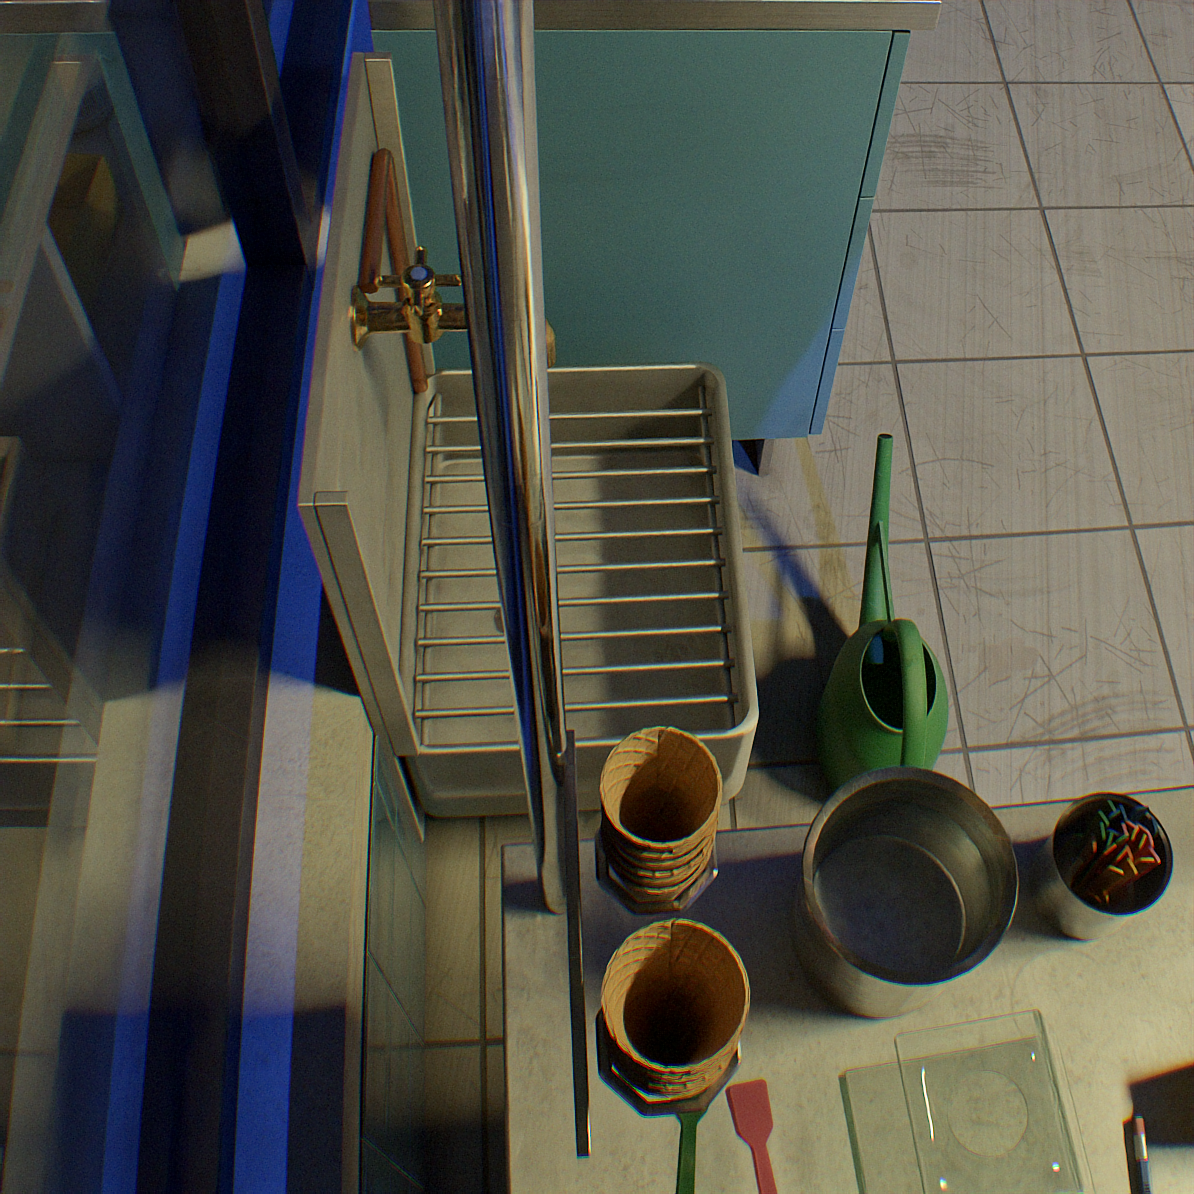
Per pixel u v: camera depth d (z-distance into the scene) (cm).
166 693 102.7
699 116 150.7
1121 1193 74.3
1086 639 196.1
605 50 142.1
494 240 35.2
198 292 117.0
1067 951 83.2
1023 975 82.0
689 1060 55.3
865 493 207.7
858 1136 75.1
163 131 107.2
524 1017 77.3
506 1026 76.9
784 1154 74.1
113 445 93.3
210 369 120.3
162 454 104.9
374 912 122.7
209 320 120.4
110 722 89.4
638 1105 55.6
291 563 132.3
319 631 128.3
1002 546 204.4
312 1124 101.4
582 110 147.9
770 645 190.5
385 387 139.5
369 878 122.9
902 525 204.9
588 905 81.9
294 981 108.2
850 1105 75.9
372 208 127.8
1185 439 220.2
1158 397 224.9
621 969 52.2
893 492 208.3
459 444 163.0
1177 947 83.9
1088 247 244.0
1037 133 260.7
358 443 121.0
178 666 106.4
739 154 155.8
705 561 156.9
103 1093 81.0
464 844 168.3
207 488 117.9
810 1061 77.5
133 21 99.5
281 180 139.5
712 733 141.7
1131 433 219.8
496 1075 151.6
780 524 202.8
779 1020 78.9
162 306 106.2
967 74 268.8
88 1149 77.0
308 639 127.6
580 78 144.5
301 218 146.9
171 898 99.9
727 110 150.5
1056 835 81.4
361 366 123.9
